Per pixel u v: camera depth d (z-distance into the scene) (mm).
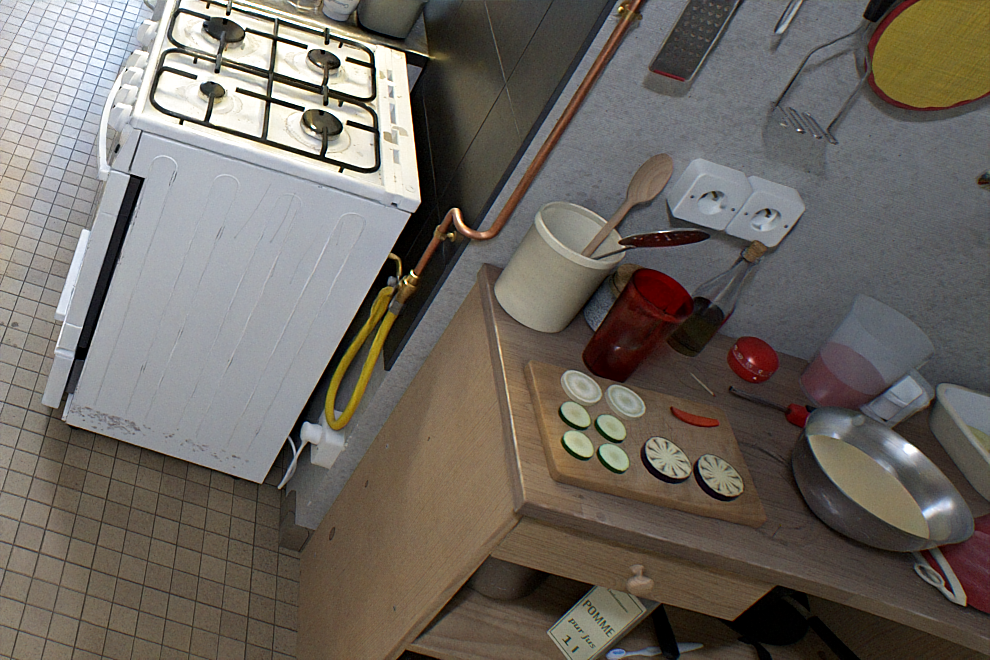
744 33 1279
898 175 1349
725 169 1387
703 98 1342
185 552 2003
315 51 1929
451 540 1380
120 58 3392
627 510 1223
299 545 2049
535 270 1410
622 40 1317
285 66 1908
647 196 1414
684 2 1272
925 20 1190
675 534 1209
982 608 1210
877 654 1503
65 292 2148
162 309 1888
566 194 1468
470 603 1524
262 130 1673
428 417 1599
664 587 1274
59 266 2546
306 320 1836
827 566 1219
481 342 1483
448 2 2026
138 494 2082
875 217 1393
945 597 1227
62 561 1928
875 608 1205
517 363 1387
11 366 2263
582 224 1458
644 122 1379
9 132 2932
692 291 1526
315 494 1965
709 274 1502
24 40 3341
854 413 1327
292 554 2055
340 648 1669
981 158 1312
